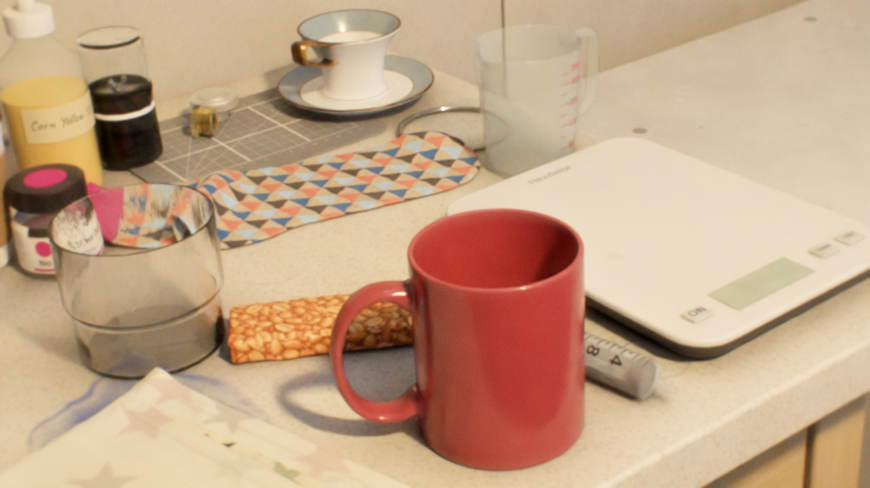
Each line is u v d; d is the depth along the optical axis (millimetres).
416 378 635
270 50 1131
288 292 780
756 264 740
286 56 1143
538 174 858
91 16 1025
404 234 837
